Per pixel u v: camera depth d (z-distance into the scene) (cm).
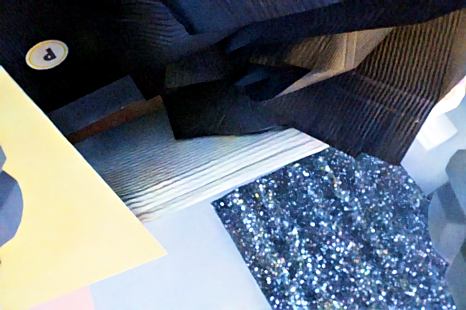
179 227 128.3
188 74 12.4
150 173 17.0
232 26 7.1
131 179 16.8
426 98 11.7
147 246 18.6
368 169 144.3
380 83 11.8
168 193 16.1
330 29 7.7
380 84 11.8
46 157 10.4
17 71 17.9
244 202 131.1
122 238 16.7
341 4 7.1
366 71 11.8
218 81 16.2
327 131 12.8
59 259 16.2
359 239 133.2
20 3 15.2
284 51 9.3
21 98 8.4
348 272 128.7
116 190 16.3
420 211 142.4
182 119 17.7
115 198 13.6
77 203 12.9
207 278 123.8
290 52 9.2
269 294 120.5
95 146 20.4
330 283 125.0
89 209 13.6
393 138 12.4
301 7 5.4
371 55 12.0
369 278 128.5
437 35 11.6
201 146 18.3
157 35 10.2
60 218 13.4
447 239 6.4
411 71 11.7
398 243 135.8
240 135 18.6
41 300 19.6
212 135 19.0
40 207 12.3
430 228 6.9
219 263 126.2
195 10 7.8
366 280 128.3
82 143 21.4
